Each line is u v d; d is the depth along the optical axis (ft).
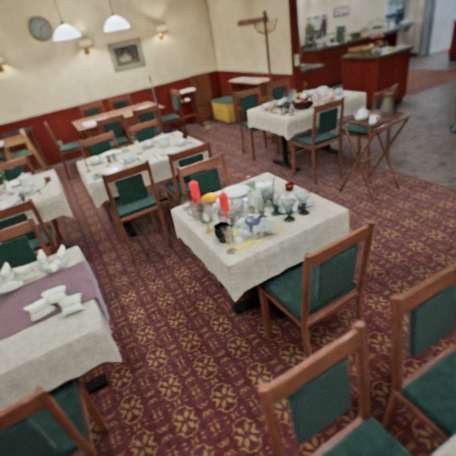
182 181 8.741
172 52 21.996
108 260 10.918
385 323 7.124
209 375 6.765
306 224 6.323
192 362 7.092
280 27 16.820
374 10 28.059
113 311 8.826
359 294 6.062
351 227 10.253
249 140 18.896
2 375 4.520
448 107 18.087
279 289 6.278
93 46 19.284
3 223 8.411
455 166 12.423
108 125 16.150
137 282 9.696
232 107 21.925
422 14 29.817
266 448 5.467
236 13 19.525
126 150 12.399
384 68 18.498
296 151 14.954
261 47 18.681
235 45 20.792
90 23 19.358
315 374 3.469
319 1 25.450
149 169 9.640
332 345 3.507
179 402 6.384
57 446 4.470
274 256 6.062
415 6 29.915
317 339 7.065
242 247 6.032
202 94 23.393
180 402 6.380
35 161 20.719
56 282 6.060
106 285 9.816
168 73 22.376
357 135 12.762
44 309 5.263
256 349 7.104
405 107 19.305
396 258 8.762
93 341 4.978
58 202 9.873
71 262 6.549
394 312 3.934
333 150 15.387
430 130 15.765
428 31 30.547
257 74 19.825
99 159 11.618
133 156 11.668
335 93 14.171
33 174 12.556
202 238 6.505
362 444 3.905
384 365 6.336
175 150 11.376
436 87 21.756
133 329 8.168
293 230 6.225
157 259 10.510
